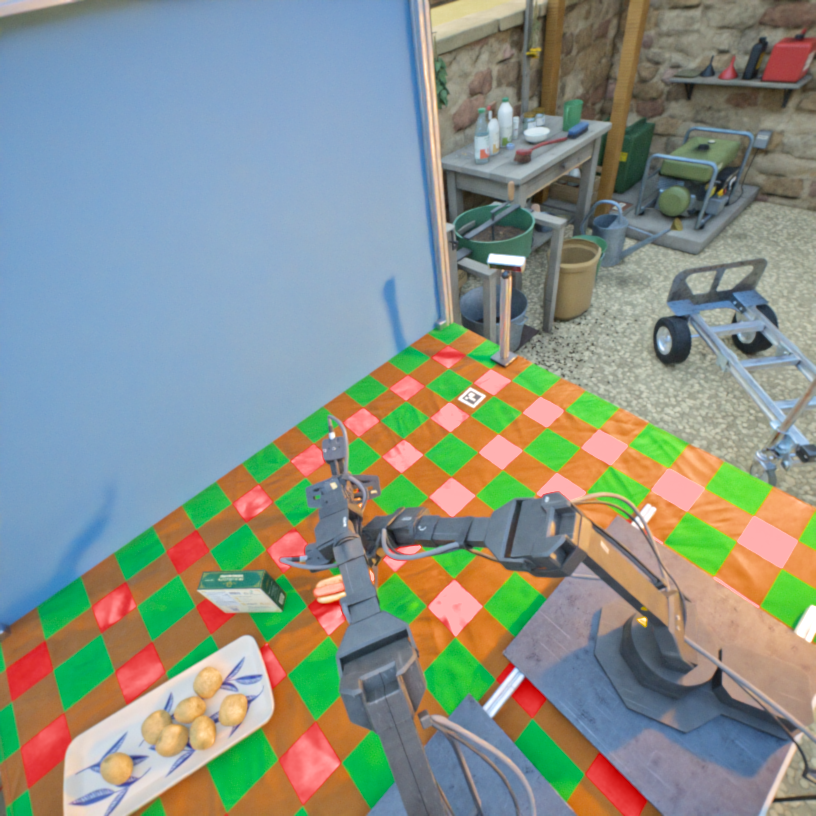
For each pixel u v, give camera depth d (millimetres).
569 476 1066
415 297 1386
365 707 499
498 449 1147
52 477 911
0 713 881
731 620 795
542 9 2814
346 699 514
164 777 765
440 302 1468
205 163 826
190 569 1036
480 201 3319
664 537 937
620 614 818
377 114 1009
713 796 648
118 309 845
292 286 1074
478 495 1064
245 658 880
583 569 889
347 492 801
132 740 812
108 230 775
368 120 1001
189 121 778
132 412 958
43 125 660
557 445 1130
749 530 923
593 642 801
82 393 873
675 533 939
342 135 977
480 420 1220
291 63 842
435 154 1143
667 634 641
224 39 756
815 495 1825
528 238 2140
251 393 1143
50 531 962
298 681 847
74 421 888
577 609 841
